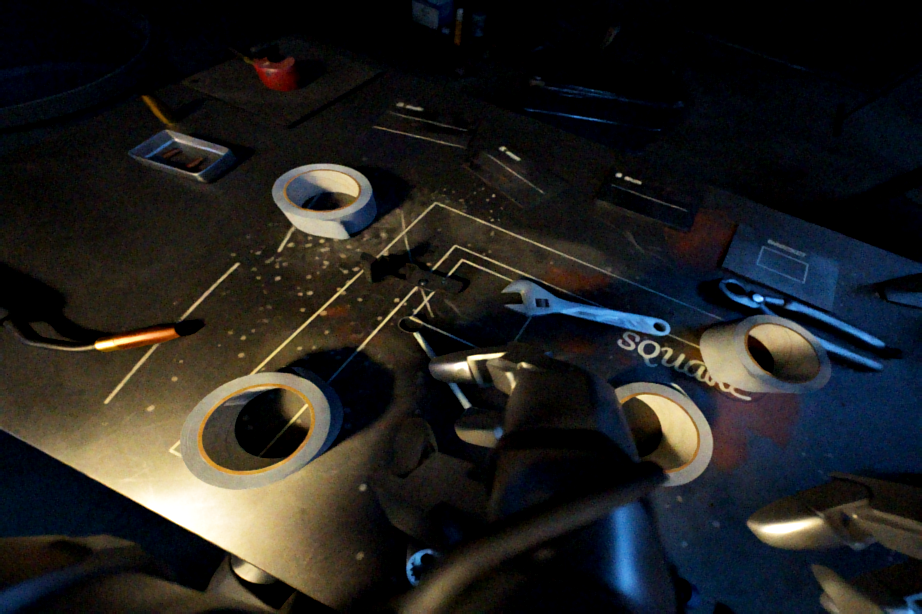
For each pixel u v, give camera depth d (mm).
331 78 519
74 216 363
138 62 589
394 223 410
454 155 480
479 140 503
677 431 308
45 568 77
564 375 119
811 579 284
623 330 377
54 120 550
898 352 392
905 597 142
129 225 366
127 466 265
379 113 505
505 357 159
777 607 272
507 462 89
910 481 335
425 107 520
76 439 269
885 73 2005
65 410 278
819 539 147
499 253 408
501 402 323
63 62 819
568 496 68
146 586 80
